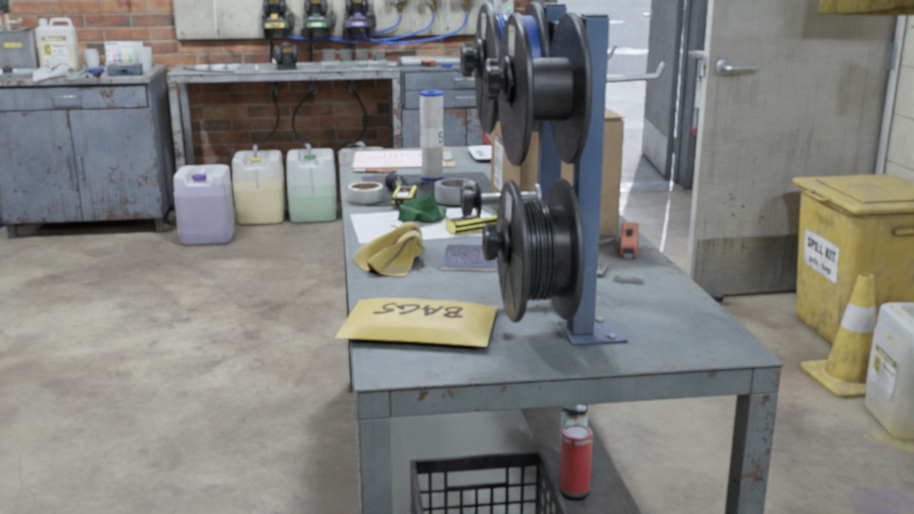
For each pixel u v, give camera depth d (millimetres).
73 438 2988
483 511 2255
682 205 5590
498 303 1760
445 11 5373
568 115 1460
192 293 4223
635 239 1994
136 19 5219
